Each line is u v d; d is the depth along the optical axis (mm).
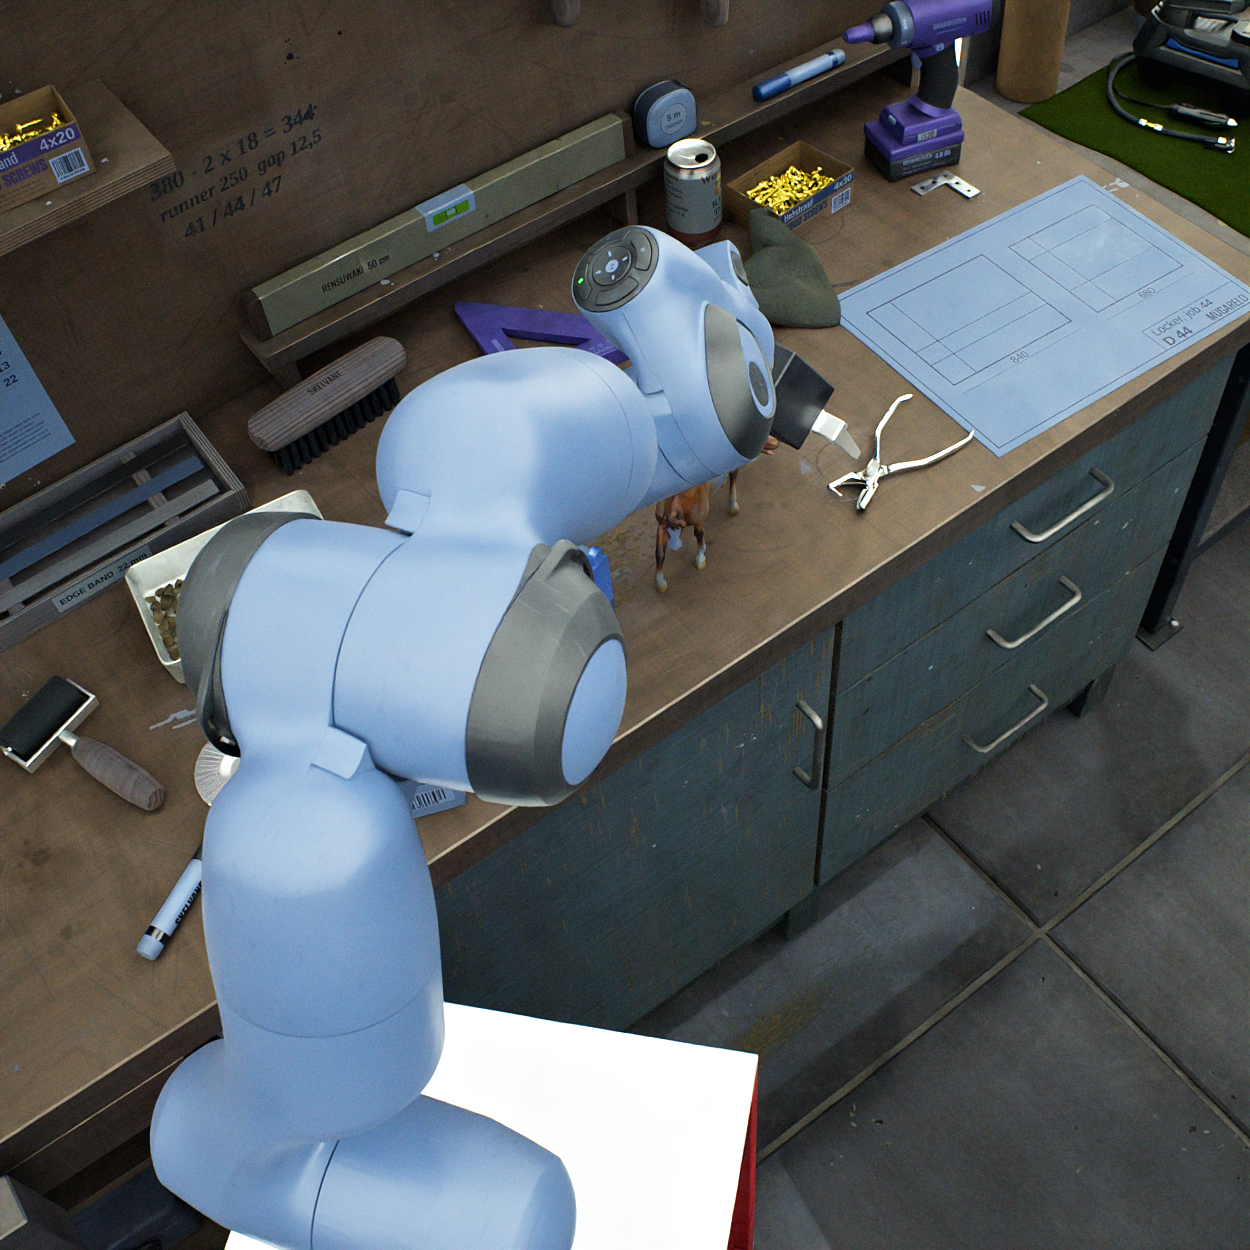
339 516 1415
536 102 1513
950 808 2164
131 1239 1609
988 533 1488
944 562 1467
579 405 670
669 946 1715
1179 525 2107
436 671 582
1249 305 1493
